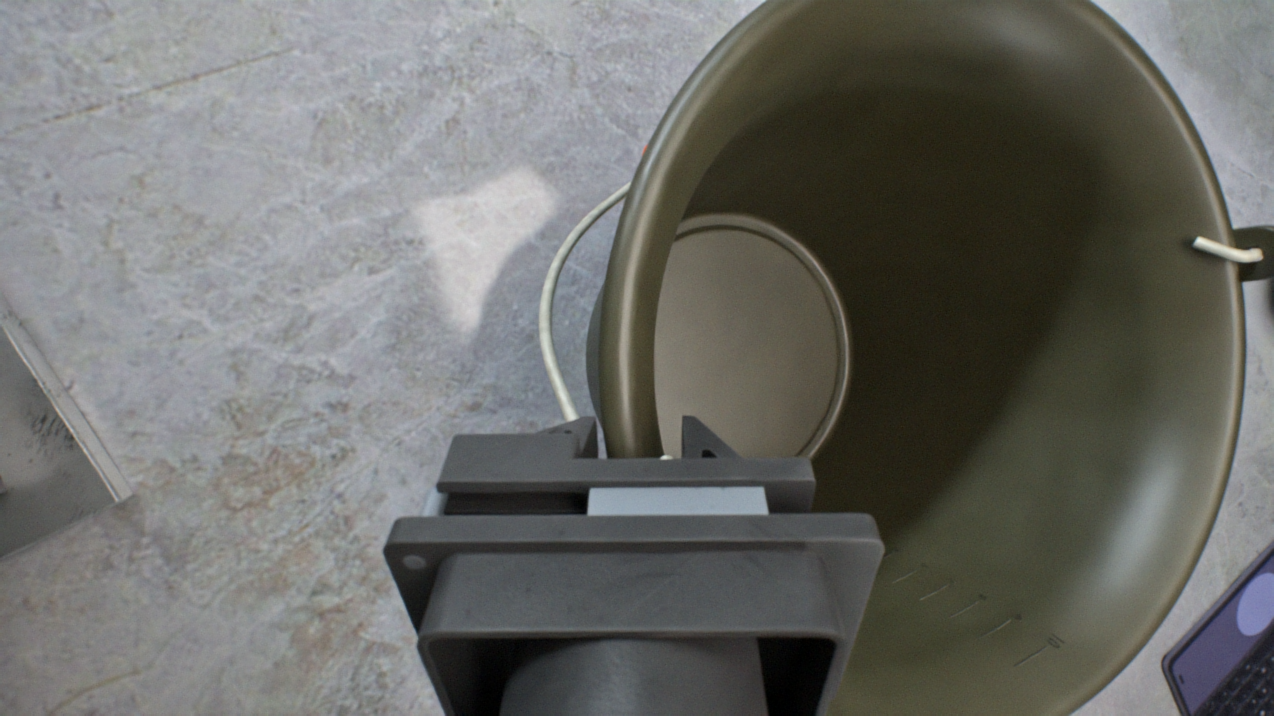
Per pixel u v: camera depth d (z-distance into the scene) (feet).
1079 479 1.133
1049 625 0.992
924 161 1.206
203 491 1.224
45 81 1.129
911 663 0.941
